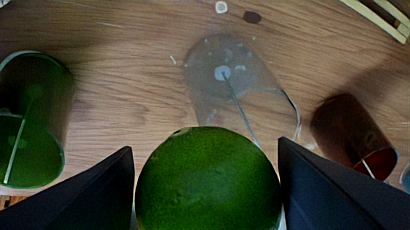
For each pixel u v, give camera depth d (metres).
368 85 0.261
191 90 0.213
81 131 0.293
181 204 0.091
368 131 0.227
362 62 0.241
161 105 0.276
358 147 0.227
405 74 0.247
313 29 0.219
